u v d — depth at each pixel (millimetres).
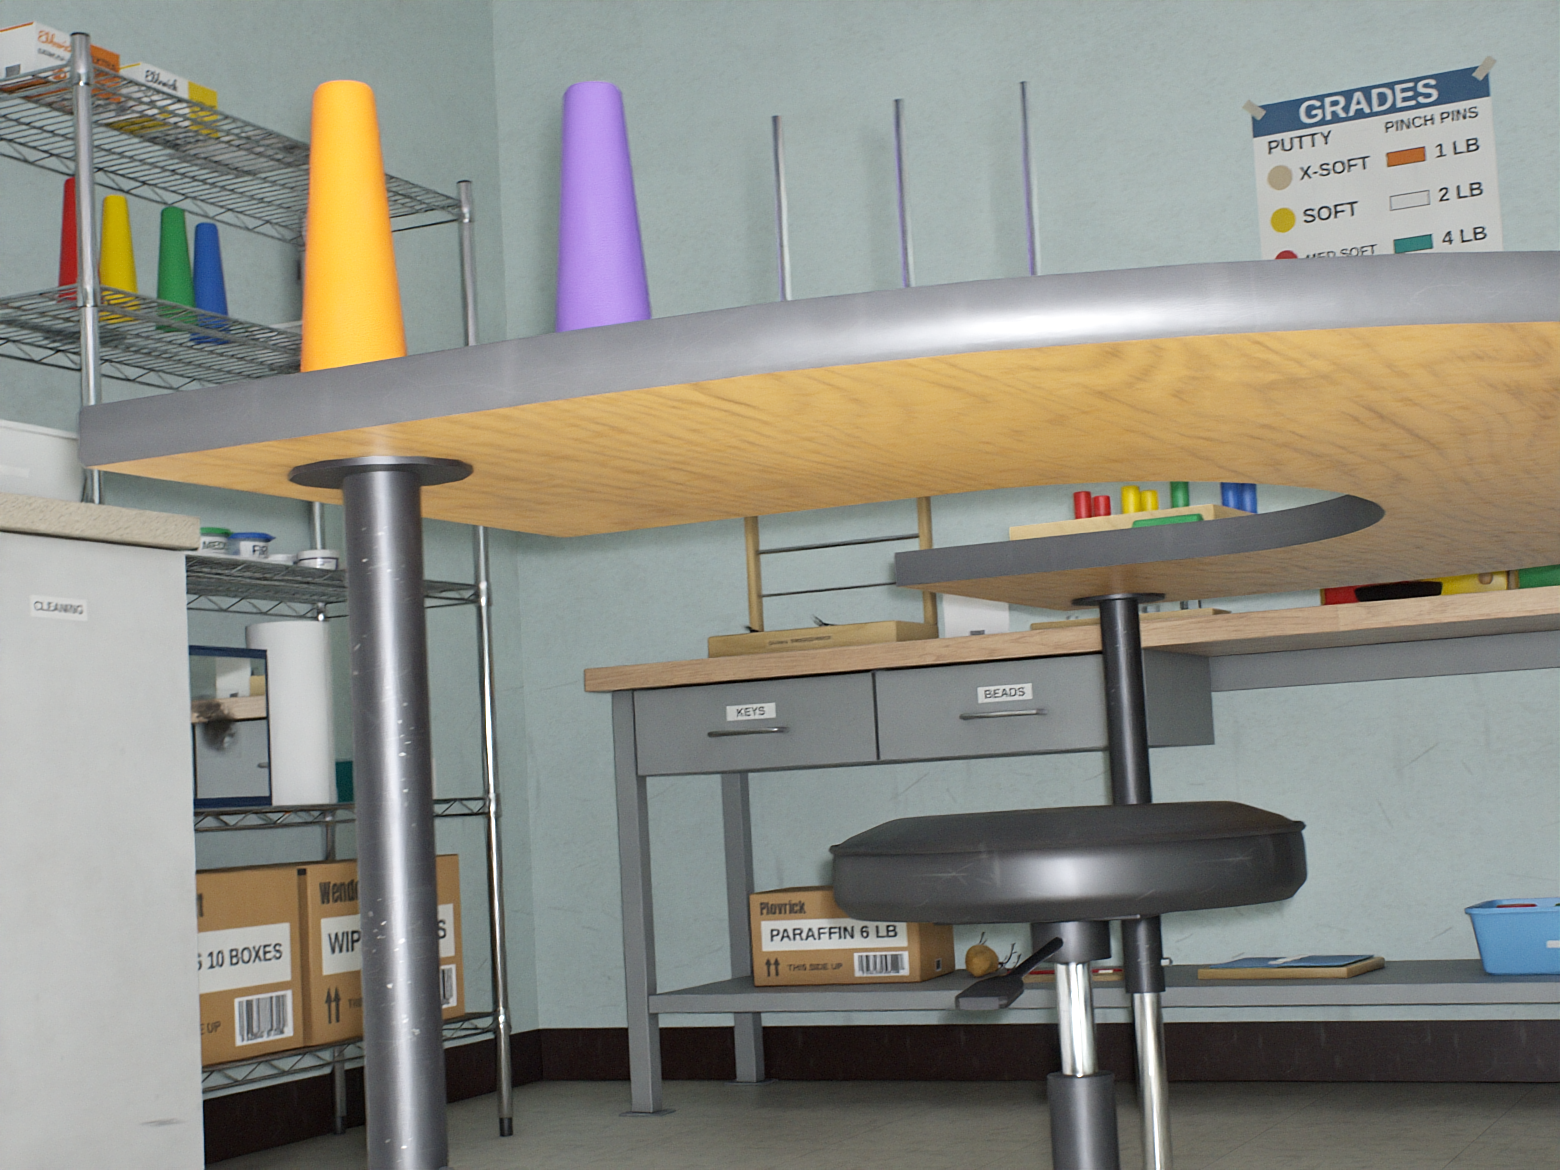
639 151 4650
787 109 4512
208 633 3841
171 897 2812
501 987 3858
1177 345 1052
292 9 4203
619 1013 4557
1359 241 4019
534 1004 4625
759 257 4520
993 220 4314
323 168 1270
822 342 1055
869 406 1170
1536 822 3840
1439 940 3896
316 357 1254
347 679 4169
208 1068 3205
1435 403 1264
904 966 3973
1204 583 2354
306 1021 3453
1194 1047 4057
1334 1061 3953
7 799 2587
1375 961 3737
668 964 4516
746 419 1189
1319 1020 3973
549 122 4745
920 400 1161
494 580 4632
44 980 2613
